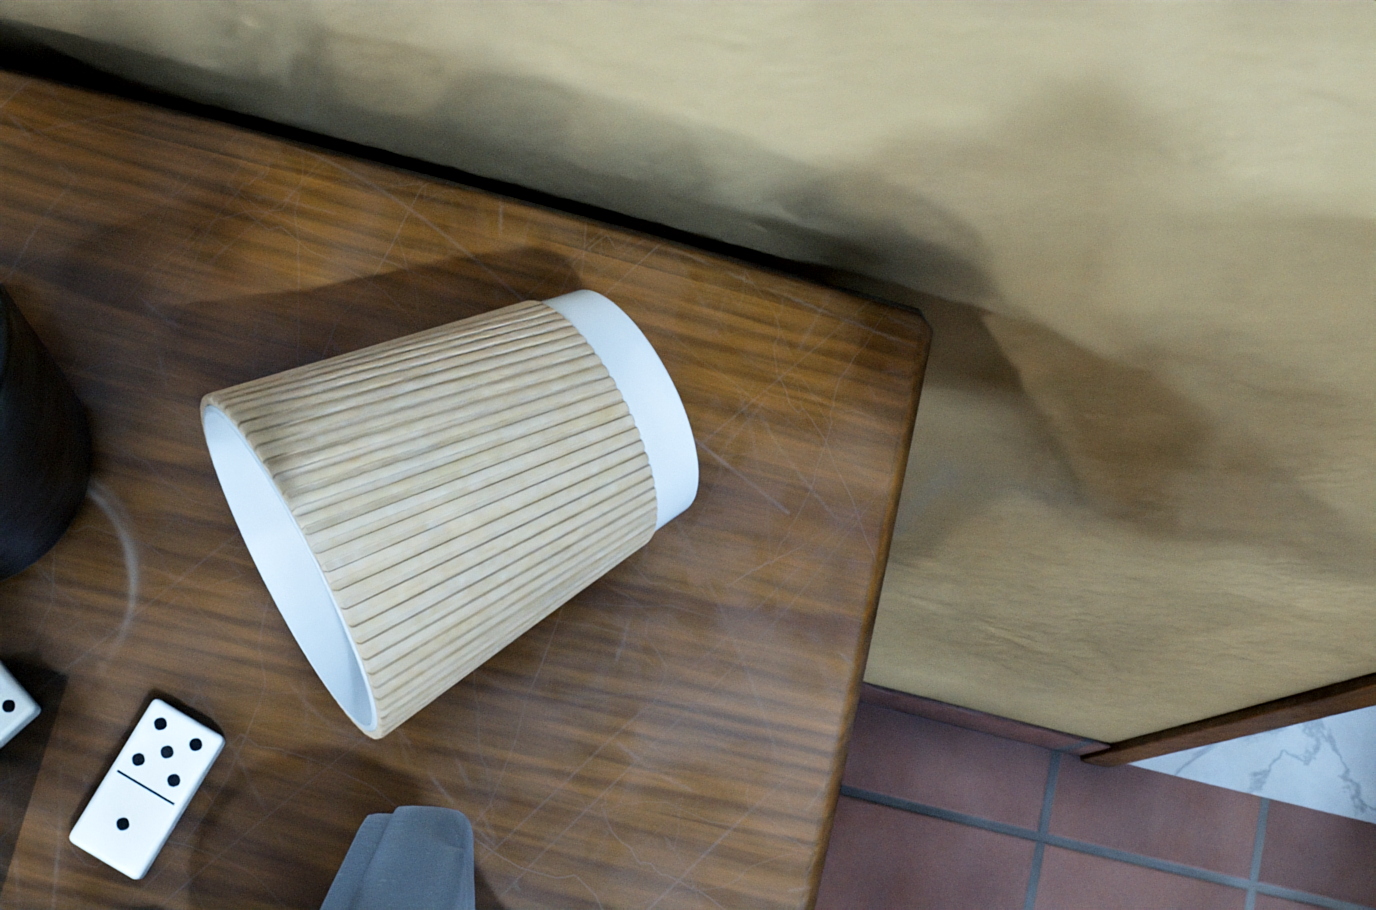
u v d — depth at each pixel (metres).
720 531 0.493
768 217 0.536
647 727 0.473
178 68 0.527
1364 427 0.580
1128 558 0.799
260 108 0.543
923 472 0.747
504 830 0.459
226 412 0.390
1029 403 0.637
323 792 0.455
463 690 0.469
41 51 0.536
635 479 0.422
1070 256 0.511
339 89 0.517
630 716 0.473
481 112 0.511
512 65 0.478
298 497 0.374
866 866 1.288
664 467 0.429
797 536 0.496
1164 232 0.481
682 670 0.479
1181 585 0.821
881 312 0.520
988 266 0.532
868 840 1.294
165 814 0.438
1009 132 0.449
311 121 0.544
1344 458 0.612
